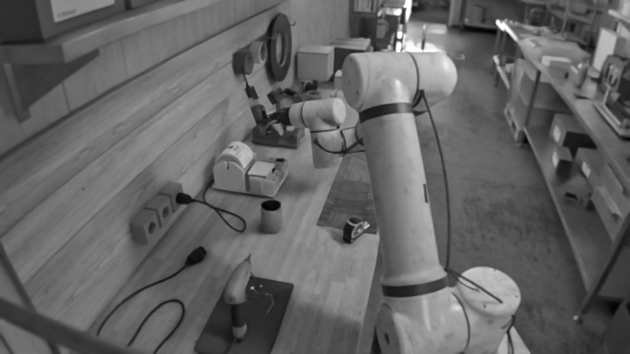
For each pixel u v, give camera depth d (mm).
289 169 1812
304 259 1336
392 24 5397
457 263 2602
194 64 1456
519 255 2654
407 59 958
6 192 758
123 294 1187
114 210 1136
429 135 4175
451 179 3464
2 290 797
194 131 1538
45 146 851
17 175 782
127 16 709
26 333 874
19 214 799
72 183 955
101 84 1045
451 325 900
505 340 1148
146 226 1221
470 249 2714
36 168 834
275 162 1713
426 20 9617
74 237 984
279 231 1455
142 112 1201
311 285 1240
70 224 964
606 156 2025
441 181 3435
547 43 4003
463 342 910
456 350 919
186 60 1397
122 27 673
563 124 3393
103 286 1120
